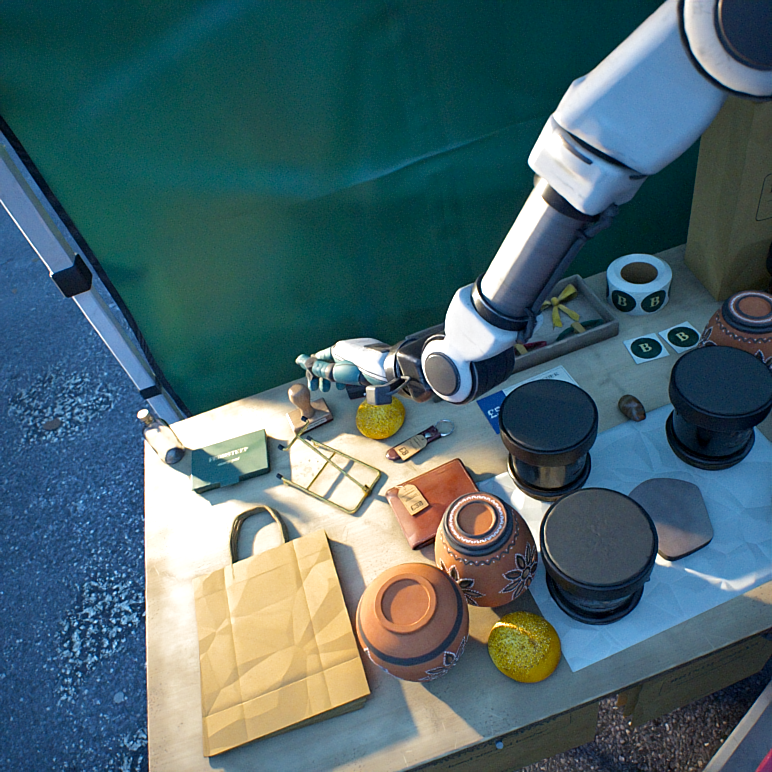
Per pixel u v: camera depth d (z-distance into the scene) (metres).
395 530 0.811
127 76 0.795
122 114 0.822
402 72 0.890
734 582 0.678
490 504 0.662
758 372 0.710
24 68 0.759
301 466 0.913
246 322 1.107
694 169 1.130
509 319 0.537
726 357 0.733
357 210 1.003
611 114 0.389
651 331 0.945
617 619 0.658
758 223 0.862
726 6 0.314
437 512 0.798
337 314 1.151
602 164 0.409
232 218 0.962
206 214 0.943
